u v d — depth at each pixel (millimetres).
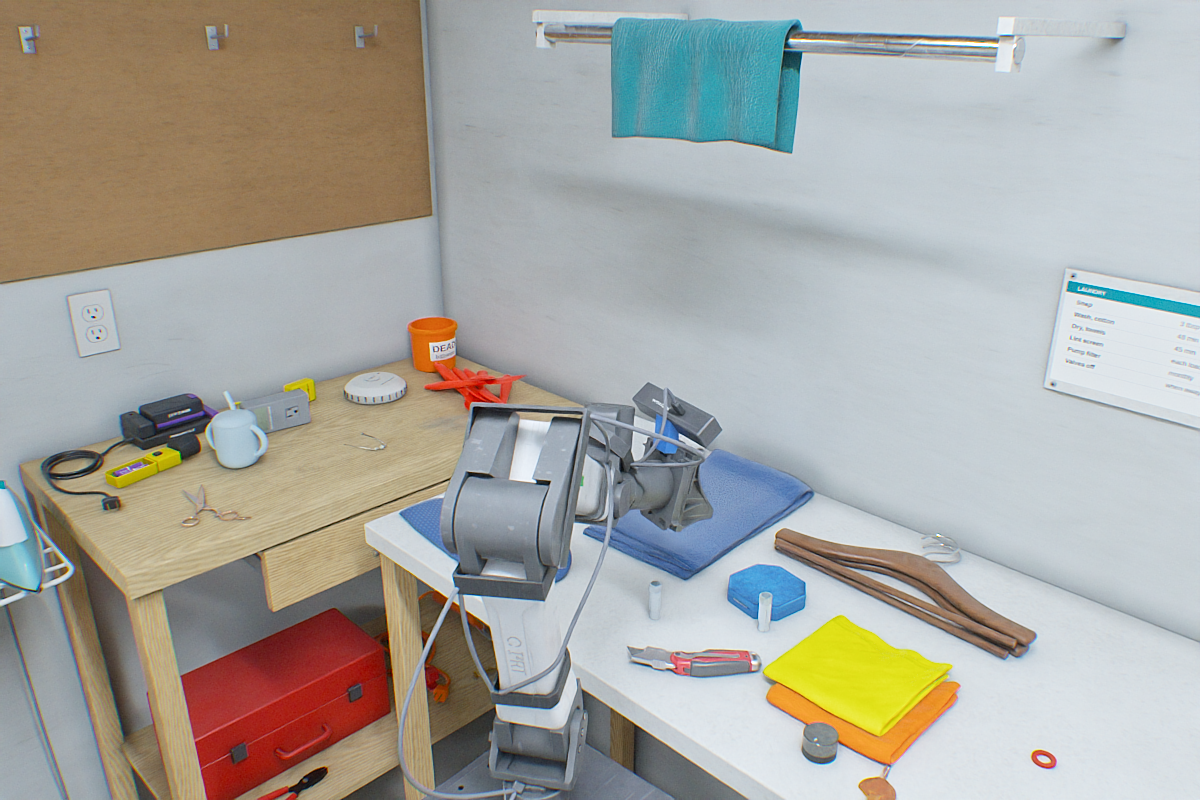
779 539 1402
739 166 1539
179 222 1730
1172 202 1117
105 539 1409
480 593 750
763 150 1498
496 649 806
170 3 1618
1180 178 1105
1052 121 1187
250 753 1741
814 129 1425
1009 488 1360
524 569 750
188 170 1717
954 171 1293
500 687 839
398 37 1951
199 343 1829
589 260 1843
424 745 1639
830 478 1578
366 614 2314
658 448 1100
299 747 1787
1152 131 1112
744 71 1103
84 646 1759
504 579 739
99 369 1705
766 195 1517
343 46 1869
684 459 1091
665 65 1176
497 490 728
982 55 921
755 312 1595
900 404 1448
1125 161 1141
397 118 2001
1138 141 1125
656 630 1230
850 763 1014
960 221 1306
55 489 1552
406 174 2054
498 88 1896
